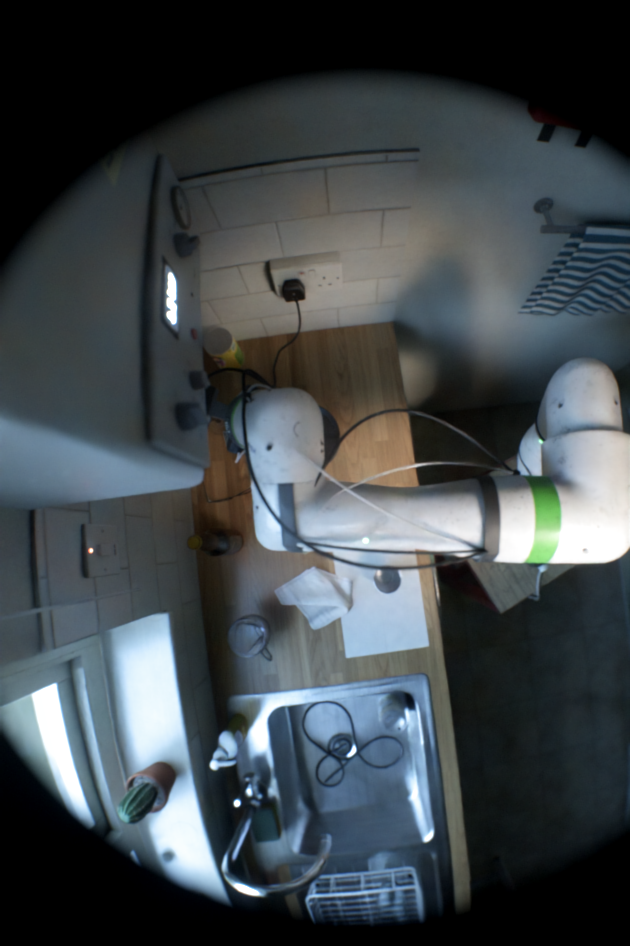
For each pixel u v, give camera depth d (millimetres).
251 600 941
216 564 950
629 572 1705
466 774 1739
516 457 1114
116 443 278
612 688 1792
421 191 618
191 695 815
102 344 265
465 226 714
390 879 862
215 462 980
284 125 463
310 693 913
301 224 654
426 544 506
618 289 816
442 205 654
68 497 400
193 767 719
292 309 917
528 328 1169
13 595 409
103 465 298
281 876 855
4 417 180
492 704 1781
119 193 287
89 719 661
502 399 1867
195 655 872
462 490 495
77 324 236
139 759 712
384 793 1045
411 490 515
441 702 918
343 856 864
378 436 993
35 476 296
